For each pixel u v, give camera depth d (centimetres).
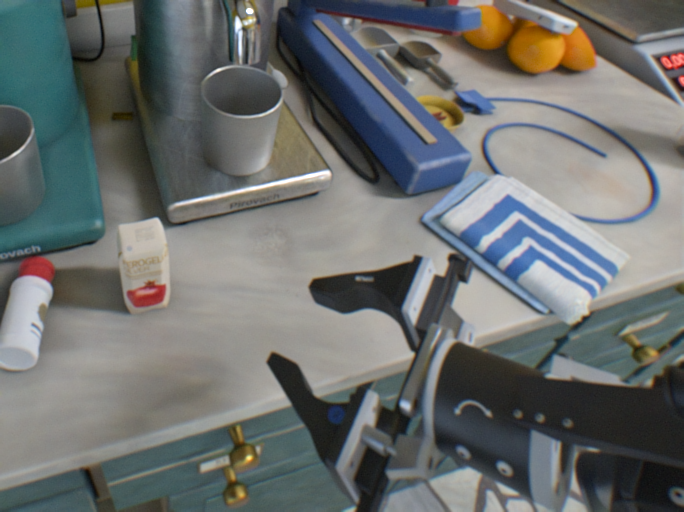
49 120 61.8
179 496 60.5
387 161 61.9
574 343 63.6
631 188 60.0
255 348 46.3
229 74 59.8
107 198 61.5
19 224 53.4
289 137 63.1
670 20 82.3
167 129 65.0
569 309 46.4
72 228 53.1
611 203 58.3
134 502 57.4
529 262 50.2
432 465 24.2
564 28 73.3
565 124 69.7
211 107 53.4
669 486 18.1
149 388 43.8
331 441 25.7
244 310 49.4
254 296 50.5
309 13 84.4
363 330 47.3
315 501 79.6
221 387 43.7
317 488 74.4
